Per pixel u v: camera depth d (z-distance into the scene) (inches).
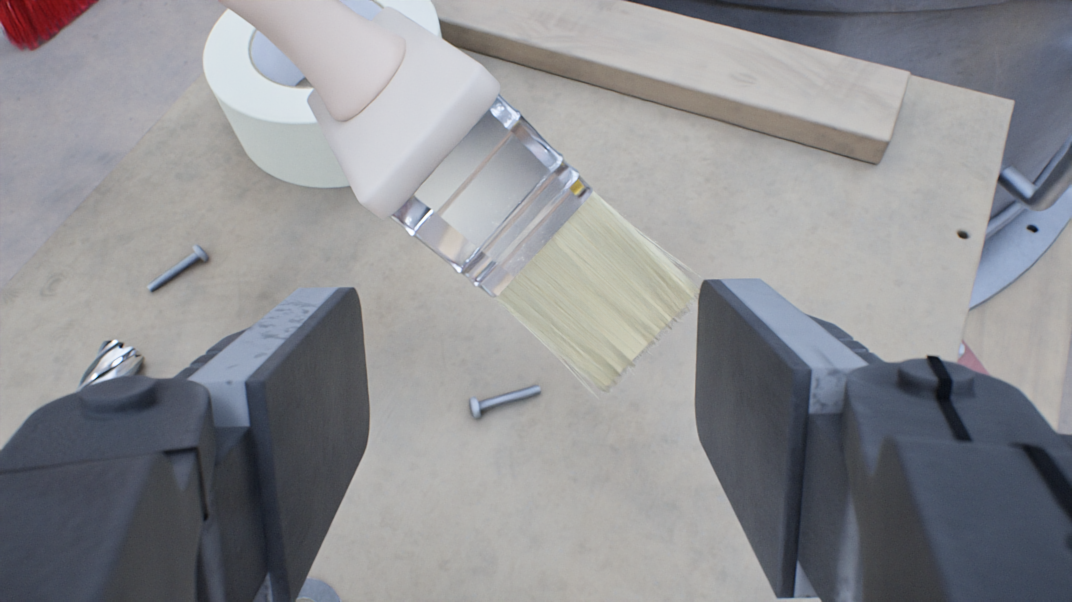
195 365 3.21
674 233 16.12
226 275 16.17
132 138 54.56
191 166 17.77
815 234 15.92
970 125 17.18
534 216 6.20
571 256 6.55
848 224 16.01
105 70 58.30
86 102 56.65
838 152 16.86
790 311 3.21
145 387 2.22
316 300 3.55
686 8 25.42
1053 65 27.64
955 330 14.65
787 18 24.71
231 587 2.40
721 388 3.54
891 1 23.26
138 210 17.19
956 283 15.16
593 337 7.01
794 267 15.54
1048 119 31.20
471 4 18.93
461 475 13.71
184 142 18.17
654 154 17.23
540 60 18.44
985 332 38.55
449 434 14.12
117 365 14.49
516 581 12.74
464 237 6.08
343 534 13.29
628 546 12.94
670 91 17.49
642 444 13.83
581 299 6.78
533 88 18.47
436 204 5.85
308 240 16.52
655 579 12.65
